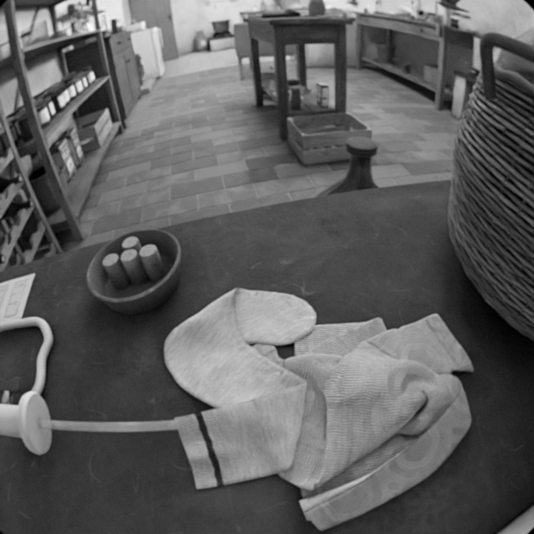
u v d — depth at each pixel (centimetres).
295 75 342.7
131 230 146.0
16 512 19.7
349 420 26.2
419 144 193.0
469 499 20.3
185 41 607.3
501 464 21.9
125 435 28.5
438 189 55.2
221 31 570.0
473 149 27.4
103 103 234.7
